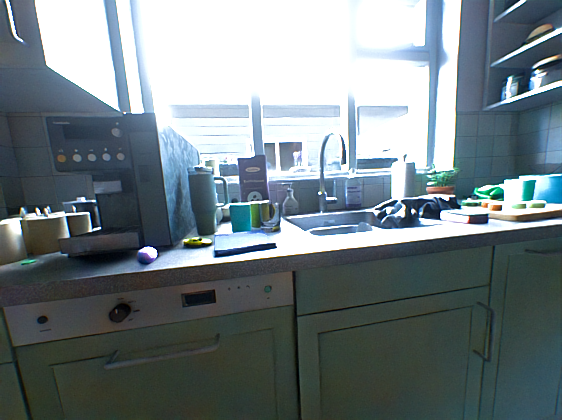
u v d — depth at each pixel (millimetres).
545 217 577
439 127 1200
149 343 414
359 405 522
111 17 811
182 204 583
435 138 1230
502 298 557
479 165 1171
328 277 462
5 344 372
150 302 404
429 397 558
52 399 397
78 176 853
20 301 332
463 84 1100
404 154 965
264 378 467
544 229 498
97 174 526
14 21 509
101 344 399
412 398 548
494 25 1056
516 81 1009
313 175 1150
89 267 393
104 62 767
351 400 515
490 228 501
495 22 1055
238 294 432
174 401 439
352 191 976
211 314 428
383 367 519
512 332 579
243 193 849
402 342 519
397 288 496
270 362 465
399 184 970
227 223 814
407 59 1156
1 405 383
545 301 585
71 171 446
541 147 1099
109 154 449
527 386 618
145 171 435
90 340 395
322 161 925
